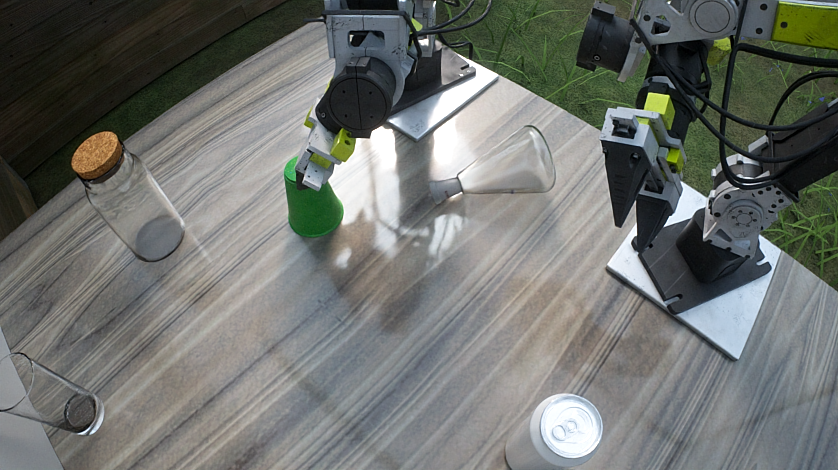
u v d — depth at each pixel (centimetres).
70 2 169.9
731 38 37.1
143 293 61.9
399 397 54.3
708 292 59.0
